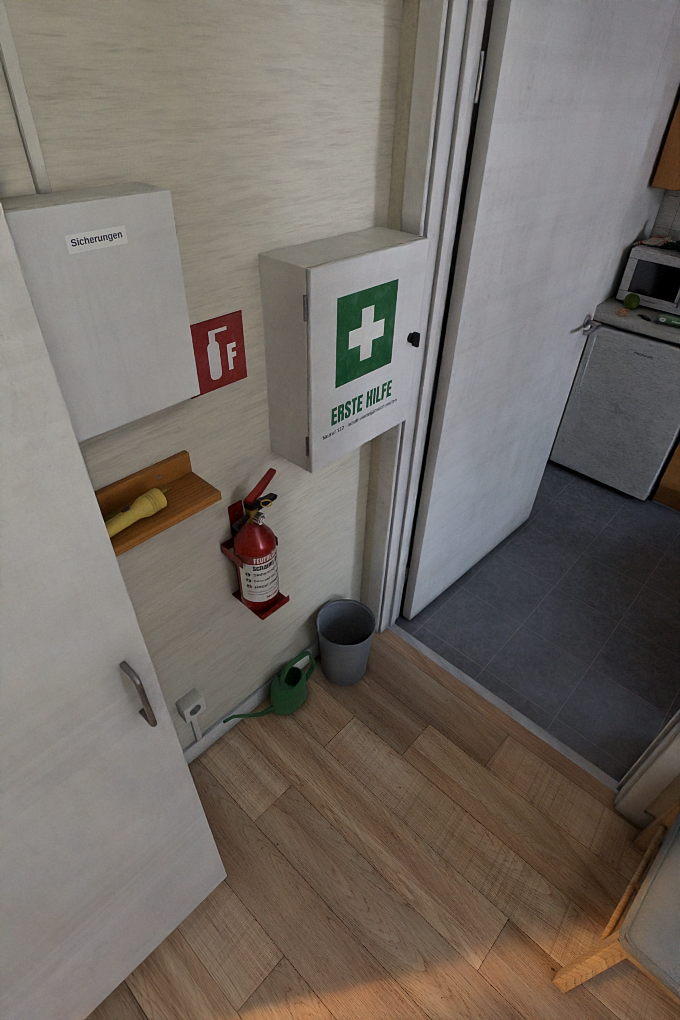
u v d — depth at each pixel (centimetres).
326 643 186.6
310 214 112.4
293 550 166.7
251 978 134.4
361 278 111.0
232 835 160.5
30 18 65.5
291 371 117.3
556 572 249.2
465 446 183.3
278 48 90.7
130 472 109.1
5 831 74.7
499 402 186.0
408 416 156.5
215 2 80.1
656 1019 128.9
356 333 117.9
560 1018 129.2
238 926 142.9
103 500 105.4
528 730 188.8
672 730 144.1
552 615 229.3
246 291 109.6
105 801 89.1
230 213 98.9
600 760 180.7
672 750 141.8
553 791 172.6
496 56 108.9
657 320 247.7
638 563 255.0
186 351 94.2
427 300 136.8
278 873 153.0
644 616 229.9
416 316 131.6
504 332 164.7
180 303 89.1
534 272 160.3
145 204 77.5
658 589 242.2
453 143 115.6
